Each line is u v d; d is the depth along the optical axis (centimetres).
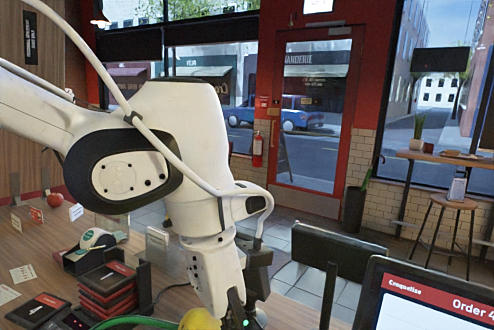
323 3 322.9
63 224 120.4
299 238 65.3
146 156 29.3
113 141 28.4
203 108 31.9
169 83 30.6
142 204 31.5
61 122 36.9
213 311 38.5
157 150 29.6
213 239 38.3
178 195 34.3
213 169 34.2
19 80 34.0
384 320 33.2
